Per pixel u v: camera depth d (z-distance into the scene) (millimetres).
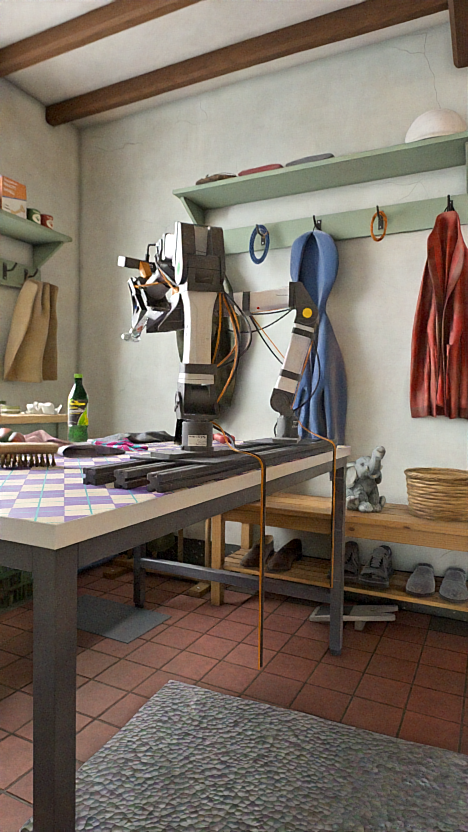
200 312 1040
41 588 630
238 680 1652
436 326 2033
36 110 2710
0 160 2523
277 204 2464
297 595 1884
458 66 2088
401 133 2205
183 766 1242
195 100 2644
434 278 2036
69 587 640
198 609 2214
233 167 2557
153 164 2767
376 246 2259
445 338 2056
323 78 2349
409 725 1433
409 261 2201
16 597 2201
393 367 2242
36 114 2713
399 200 2211
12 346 2518
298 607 2253
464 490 1884
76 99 2665
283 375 1504
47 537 609
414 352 2105
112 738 1330
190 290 1024
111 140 2893
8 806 1125
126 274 2866
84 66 2430
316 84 2364
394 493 2253
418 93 2170
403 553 2237
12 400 2627
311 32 2105
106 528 684
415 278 2191
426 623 2109
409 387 2215
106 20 2047
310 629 2035
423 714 1490
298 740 1339
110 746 1299
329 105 2337
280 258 2463
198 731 1375
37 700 637
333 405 2238
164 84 2431
